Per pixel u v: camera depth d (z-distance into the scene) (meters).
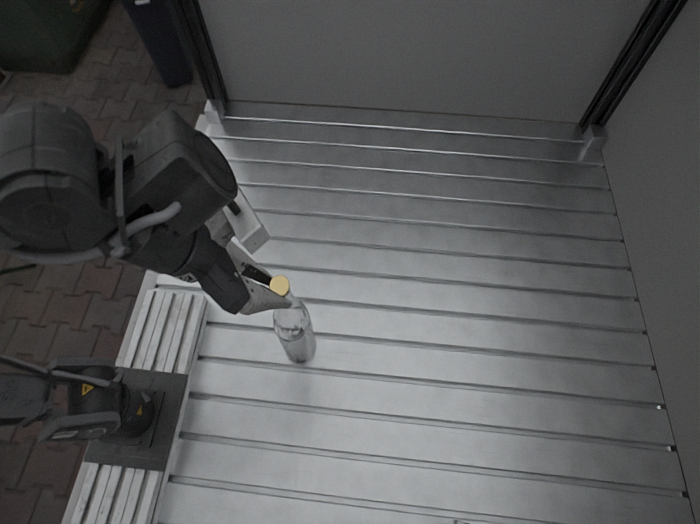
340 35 0.851
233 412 0.689
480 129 0.964
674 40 0.714
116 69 2.437
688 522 0.605
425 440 0.663
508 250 0.817
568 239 0.826
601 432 0.663
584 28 0.783
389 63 0.893
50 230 0.257
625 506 0.616
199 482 0.653
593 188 0.890
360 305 0.781
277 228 0.850
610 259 0.804
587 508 0.616
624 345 0.726
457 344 0.734
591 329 0.753
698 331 0.622
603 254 0.809
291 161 0.930
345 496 0.630
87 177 0.255
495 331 0.743
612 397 0.687
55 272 1.828
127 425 0.578
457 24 0.804
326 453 0.669
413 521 0.613
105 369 0.540
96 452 0.621
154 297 0.749
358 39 0.854
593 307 0.760
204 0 0.817
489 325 0.748
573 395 0.696
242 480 0.642
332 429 0.674
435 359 0.722
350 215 0.862
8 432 1.526
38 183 0.230
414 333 0.744
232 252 0.456
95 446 0.625
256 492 0.645
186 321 0.725
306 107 1.007
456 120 0.978
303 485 0.638
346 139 0.957
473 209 0.863
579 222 0.844
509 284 0.784
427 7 0.783
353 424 0.677
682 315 0.656
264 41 0.880
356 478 0.641
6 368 1.637
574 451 0.651
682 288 0.659
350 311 0.766
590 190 0.880
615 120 0.879
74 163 0.249
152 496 0.599
